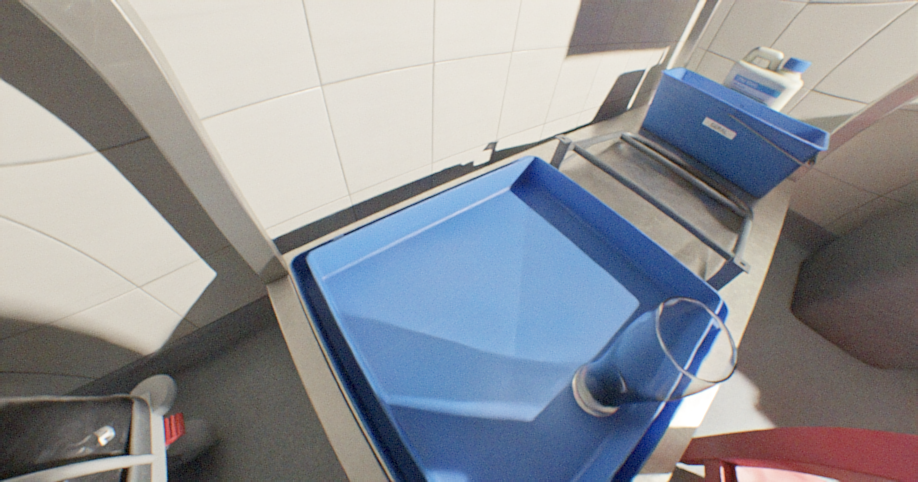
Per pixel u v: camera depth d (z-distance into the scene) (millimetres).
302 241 497
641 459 251
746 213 565
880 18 612
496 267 440
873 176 700
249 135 329
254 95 304
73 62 196
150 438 293
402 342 352
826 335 648
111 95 218
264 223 424
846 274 608
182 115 211
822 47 678
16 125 201
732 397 548
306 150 394
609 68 747
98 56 160
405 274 418
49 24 145
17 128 202
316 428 473
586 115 846
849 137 635
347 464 270
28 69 189
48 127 209
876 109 593
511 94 583
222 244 396
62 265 270
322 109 370
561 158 603
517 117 647
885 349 578
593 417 307
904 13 595
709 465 373
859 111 618
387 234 429
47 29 183
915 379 602
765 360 608
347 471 266
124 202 275
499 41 471
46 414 231
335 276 404
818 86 710
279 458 432
